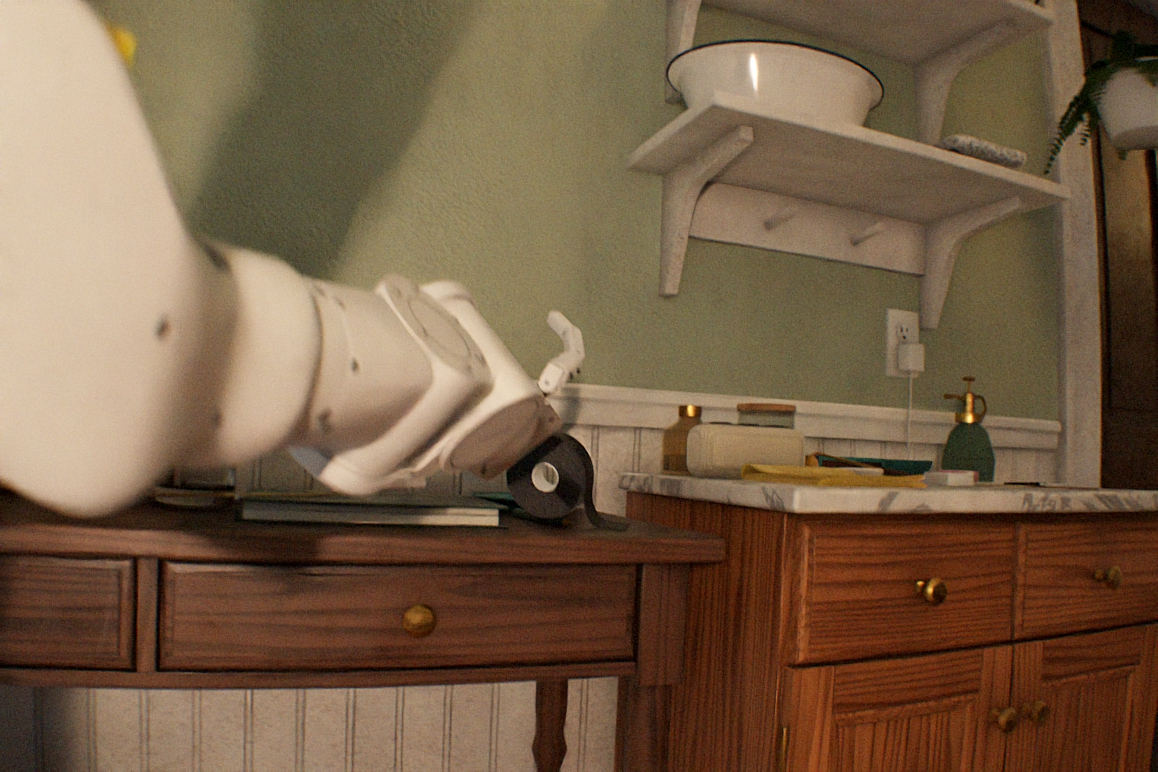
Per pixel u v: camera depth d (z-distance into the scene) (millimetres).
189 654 627
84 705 912
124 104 177
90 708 914
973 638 846
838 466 1153
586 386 1141
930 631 822
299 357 298
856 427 1303
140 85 965
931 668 821
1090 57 1714
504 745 1092
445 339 427
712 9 1261
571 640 740
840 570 783
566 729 1123
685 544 754
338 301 348
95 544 584
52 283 174
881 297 1348
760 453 995
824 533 781
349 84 1059
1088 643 912
